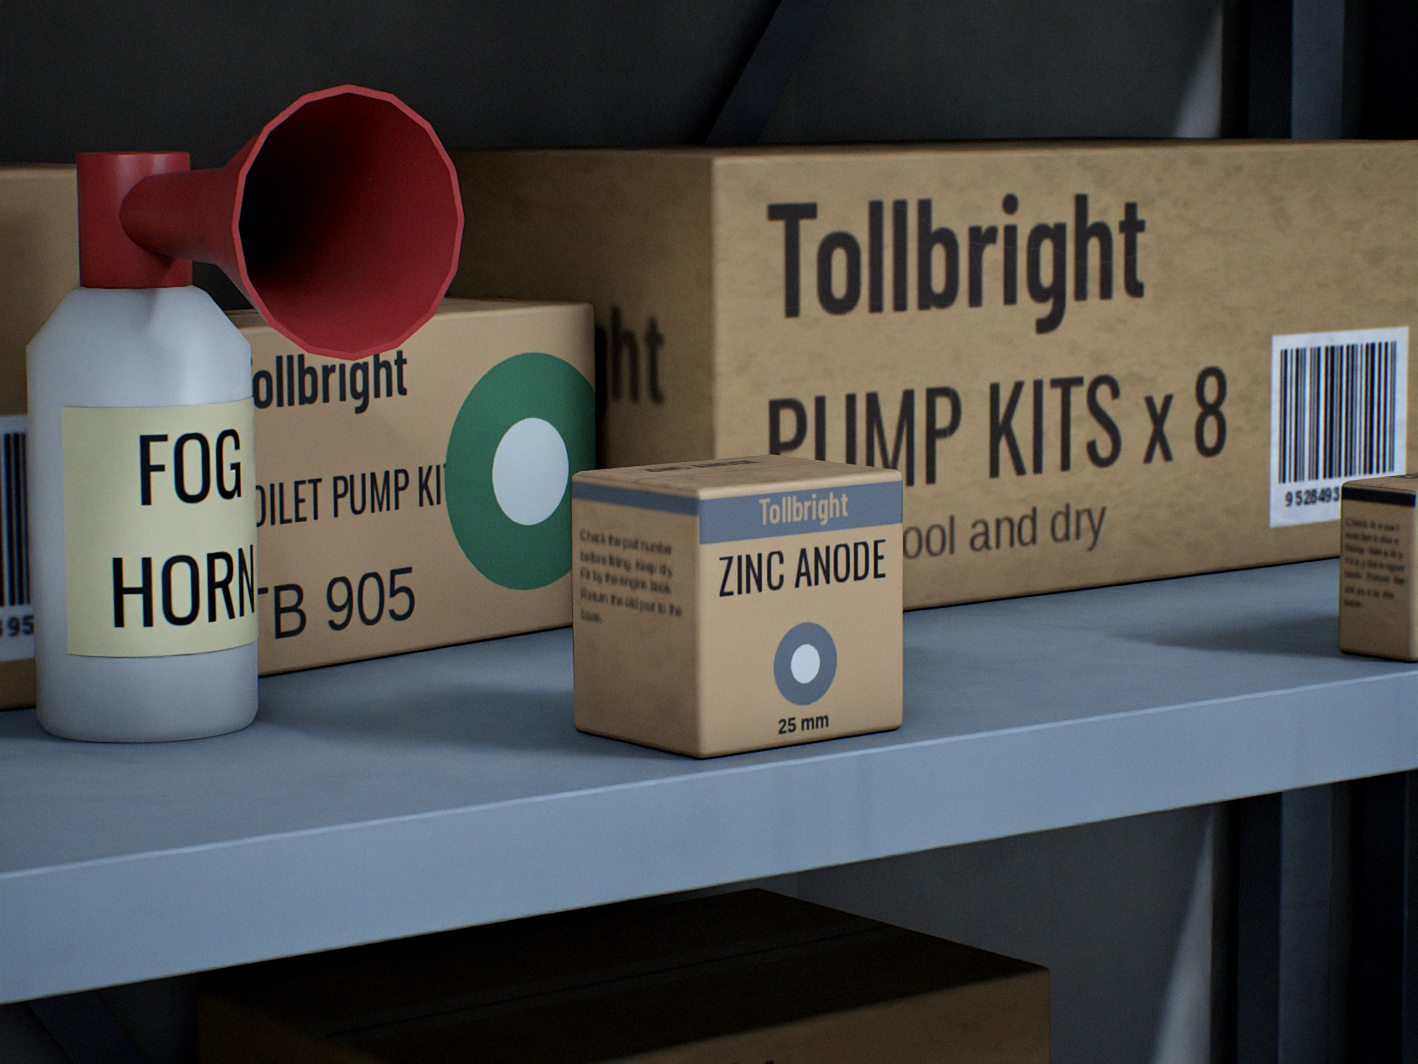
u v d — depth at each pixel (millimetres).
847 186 1222
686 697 987
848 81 1551
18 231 1056
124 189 1012
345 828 905
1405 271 1400
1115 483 1314
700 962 1379
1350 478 1392
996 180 1264
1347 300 1381
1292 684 1105
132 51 1351
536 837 939
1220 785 1084
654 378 1222
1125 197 1303
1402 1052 1760
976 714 1056
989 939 1647
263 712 1066
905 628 1222
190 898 880
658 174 1211
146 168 1013
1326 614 1249
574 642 1026
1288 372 1365
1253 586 1318
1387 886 1759
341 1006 1316
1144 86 1652
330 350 941
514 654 1172
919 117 1576
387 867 913
